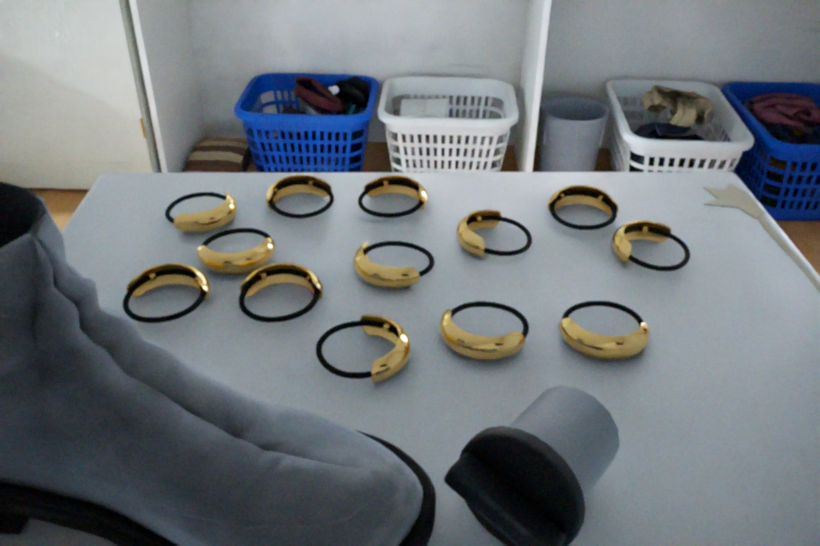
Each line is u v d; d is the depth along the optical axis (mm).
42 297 323
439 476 416
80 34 2161
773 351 506
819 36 2508
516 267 586
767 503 403
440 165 2403
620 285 568
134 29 2214
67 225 633
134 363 357
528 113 2347
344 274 576
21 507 367
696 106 2317
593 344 488
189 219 612
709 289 564
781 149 2167
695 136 2409
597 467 377
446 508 399
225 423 365
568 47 2566
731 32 2514
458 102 2693
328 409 458
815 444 438
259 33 2589
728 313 540
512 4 2496
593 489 410
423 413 456
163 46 2345
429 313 537
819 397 470
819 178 2507
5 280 307
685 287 566
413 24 2548
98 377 337
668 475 418
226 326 523
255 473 350
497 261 593
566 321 506
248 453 359
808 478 418
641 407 462
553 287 565
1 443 351
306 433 380
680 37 2531
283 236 621
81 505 364
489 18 2525
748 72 2585
